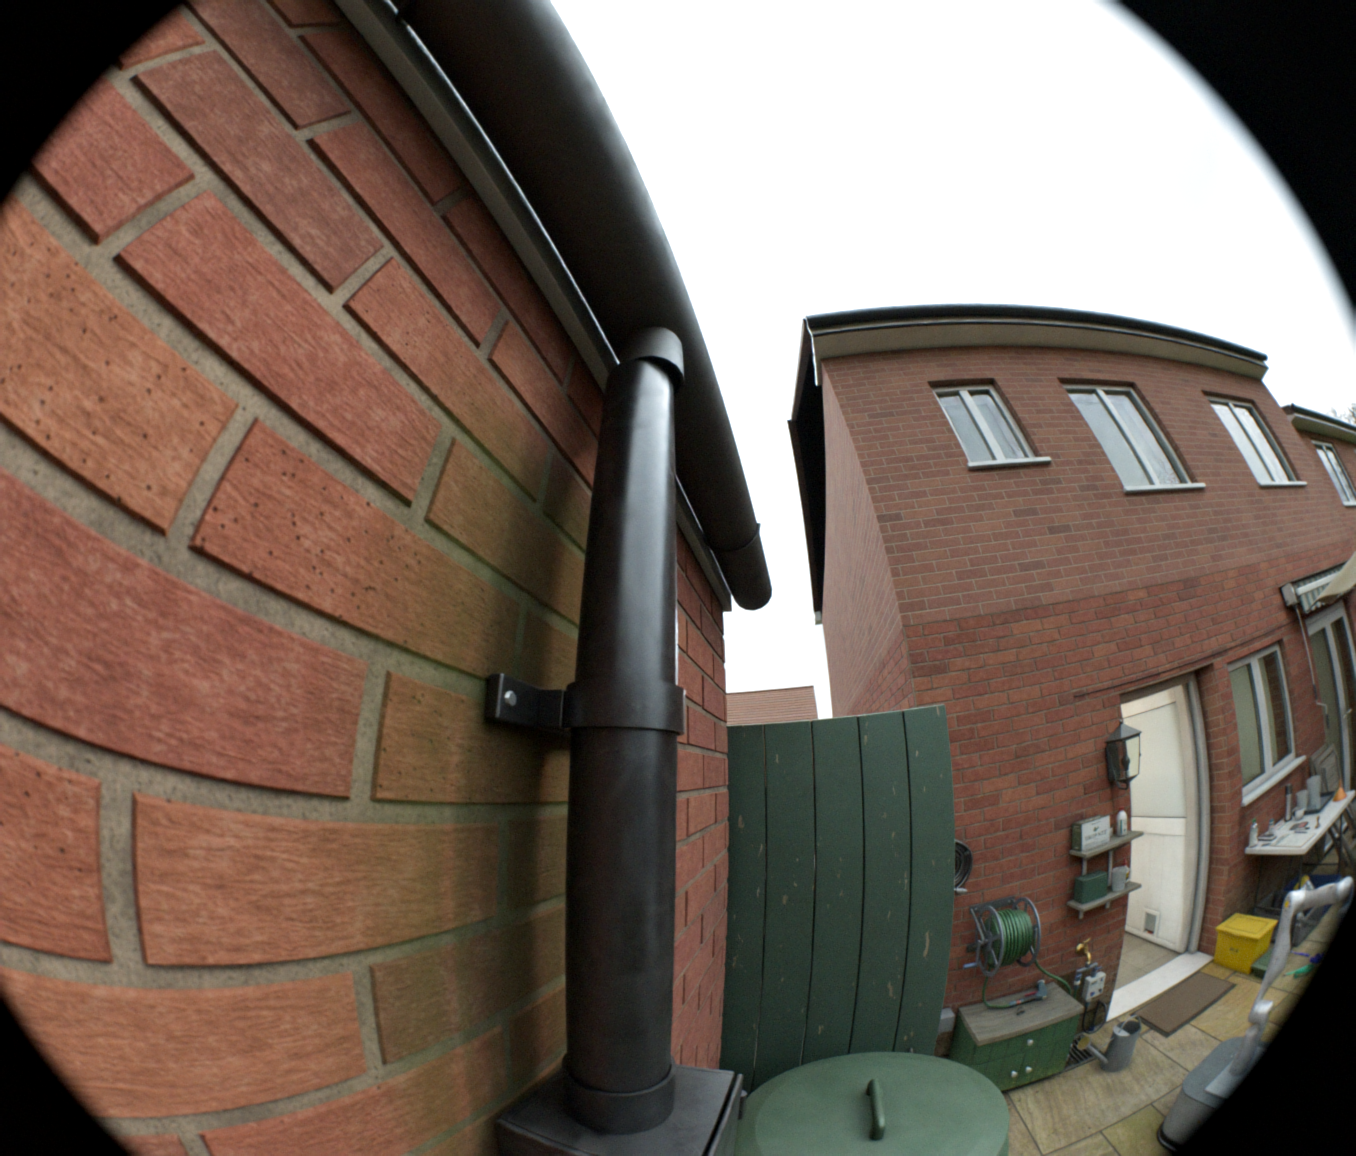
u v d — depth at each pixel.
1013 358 2.390
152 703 0.070
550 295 0.346
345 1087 0.069
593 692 0.239
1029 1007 0.848
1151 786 1.508
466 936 0.179
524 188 0.248
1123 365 1.906
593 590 0.275
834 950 0.705
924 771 0.812
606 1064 0.147
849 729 0.910
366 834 0.142
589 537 0.303
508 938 0.206
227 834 0.084
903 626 2.092
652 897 0.199
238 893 0.079
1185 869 0.866
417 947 0.147
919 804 0.786
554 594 0.331
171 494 0.081
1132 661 1.417
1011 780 1.557
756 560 0.871
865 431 2.637
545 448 0.339
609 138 0.212
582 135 0.200
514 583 0.285
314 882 0.110
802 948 0.730
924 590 2.115
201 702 0.088
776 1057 0.607
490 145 0.216
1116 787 1.236
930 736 0.838
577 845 0.214
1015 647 1.792
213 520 0.098
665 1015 0.174
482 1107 0.123
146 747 0.064
